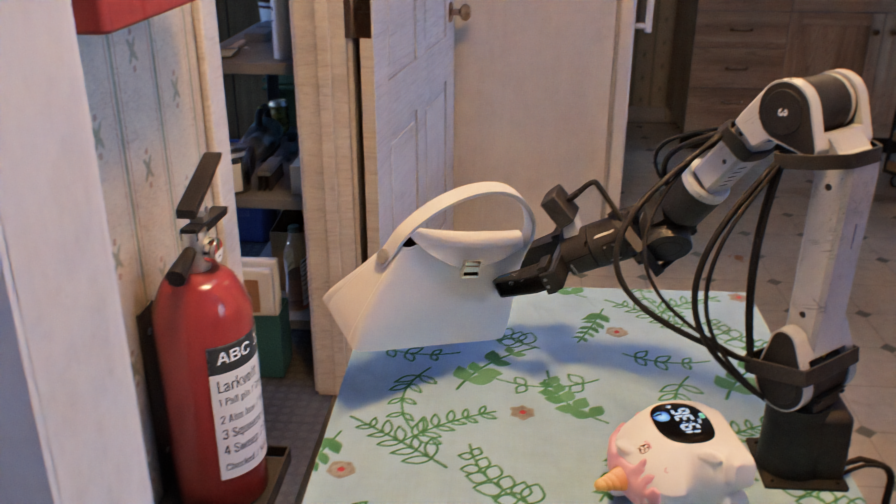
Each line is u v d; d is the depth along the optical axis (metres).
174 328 0.915
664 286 3.093
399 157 2.374
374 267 1.031
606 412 1.090
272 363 2.514
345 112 2.124
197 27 1.092
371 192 2.201
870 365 2.600
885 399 2.432
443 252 1.041
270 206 2.464
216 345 0.928
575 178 3.145
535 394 1.127
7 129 0.527
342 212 2.228
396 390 1.135
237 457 0.990
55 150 0.583
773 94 0.848
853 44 4.303
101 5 0.701
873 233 3.551
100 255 0.652
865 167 0.833
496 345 1.244
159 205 1.006
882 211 3.781
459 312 1.113
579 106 3.041
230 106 3.606
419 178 2.606
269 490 1.053
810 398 0.908
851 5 4.225
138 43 0.936
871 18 4.241
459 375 1.169
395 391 1.133
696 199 0.988
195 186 0.934
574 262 1.097
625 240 1.065
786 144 0.850
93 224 0.639
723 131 0.924
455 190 1.013
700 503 0.902
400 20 2.266
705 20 4.306
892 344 2.715
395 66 2.274
